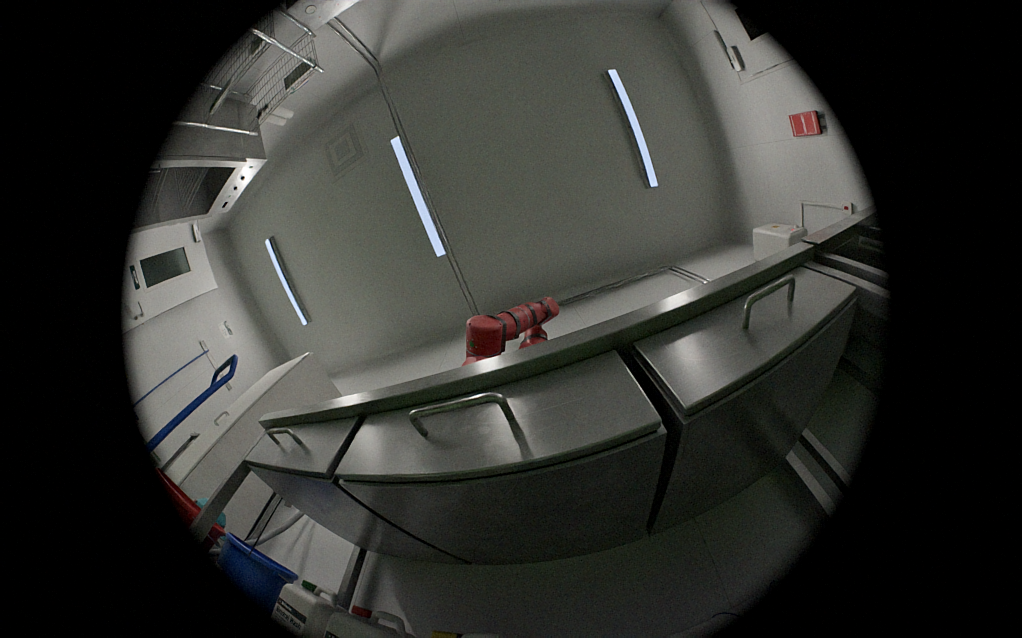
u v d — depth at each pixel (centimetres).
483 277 218.4
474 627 29.8
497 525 28.3
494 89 150.6
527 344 85.6
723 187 169.6
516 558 39.6
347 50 86.3
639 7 87.6
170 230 85.6
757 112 84.8
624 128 160.2
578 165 177.4
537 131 166.6
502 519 27.1
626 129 160.4
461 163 178.5
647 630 18.3
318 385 162.3
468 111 159.3
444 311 232.0
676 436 21.1
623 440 20.3
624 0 81.8
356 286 222.1
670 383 22.6
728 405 18.4
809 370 17.5
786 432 23.9
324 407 41.2
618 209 190.9
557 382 30.9
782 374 17.3
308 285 221.2
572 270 214.6
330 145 162.0
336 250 206.6
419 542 36.2
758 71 58.4
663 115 149.9
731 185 158.1
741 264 141.0
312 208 187.7
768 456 27.0
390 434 31.8
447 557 41.8
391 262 212.7
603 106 153.1
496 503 24.6
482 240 205.3
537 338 99.1
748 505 32.3
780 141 79.9
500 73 143.7
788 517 21.0
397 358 231.3
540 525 28.4
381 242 205.0
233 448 72.3
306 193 180.8
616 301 174.2
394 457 27.0
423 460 25.4
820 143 46.7
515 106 157.4
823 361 17.1
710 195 176.7
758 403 18.9
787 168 86.2
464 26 108.2
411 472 24.0
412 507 26.7
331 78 105.6
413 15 79.9
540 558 40.0
